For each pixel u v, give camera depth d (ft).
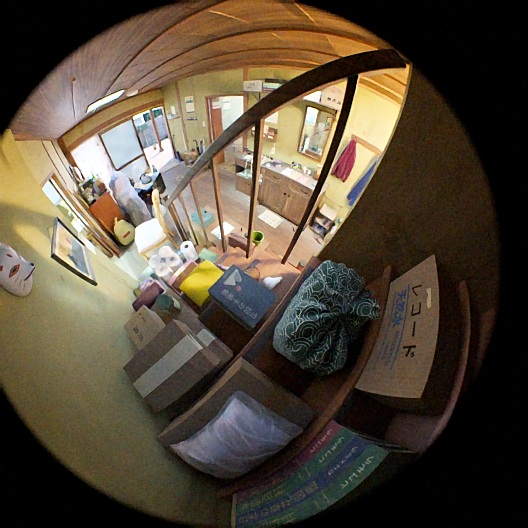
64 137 3.083
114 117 5.285
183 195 9.422
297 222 7.705
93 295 1.711
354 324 0.846
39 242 0.826
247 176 8.165
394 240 0.866
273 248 7.320
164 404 0.831
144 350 1.057
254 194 1.881
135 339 1.652
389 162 0.537
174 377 0.965
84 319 1.146
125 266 6.933
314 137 4.702
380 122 2.139
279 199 7.452
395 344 0.500
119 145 7.490
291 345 0.881
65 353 0.560
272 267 2.478
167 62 1.418
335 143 0.786
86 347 0.876
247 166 7.345
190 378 0.969
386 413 0.373
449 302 0.263
